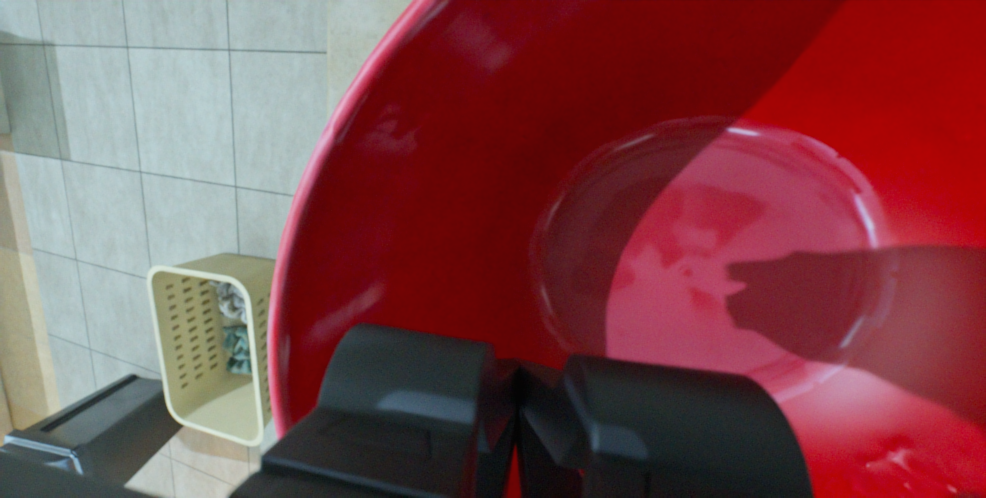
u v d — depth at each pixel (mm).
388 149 122
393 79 99
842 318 194
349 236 132
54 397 2174
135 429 1574
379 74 94
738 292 206
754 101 179
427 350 54
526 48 127
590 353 237
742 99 180
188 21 1371
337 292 139
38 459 1382
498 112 155
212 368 1589
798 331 201
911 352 179
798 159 186
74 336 1990
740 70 167
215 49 1359
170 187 1563
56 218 1838
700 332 216
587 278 229
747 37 149
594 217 221
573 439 52
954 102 141
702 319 214
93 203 1732
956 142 149
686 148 200
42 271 1963
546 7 111
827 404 196
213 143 1447
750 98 178
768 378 209
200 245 1575
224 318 1610
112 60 1522
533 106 166
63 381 2111
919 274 175
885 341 185
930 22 124
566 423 56
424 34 92
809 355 201
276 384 124
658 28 142
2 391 2331
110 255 1768
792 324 201
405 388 50
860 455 182
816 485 186
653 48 154
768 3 132
